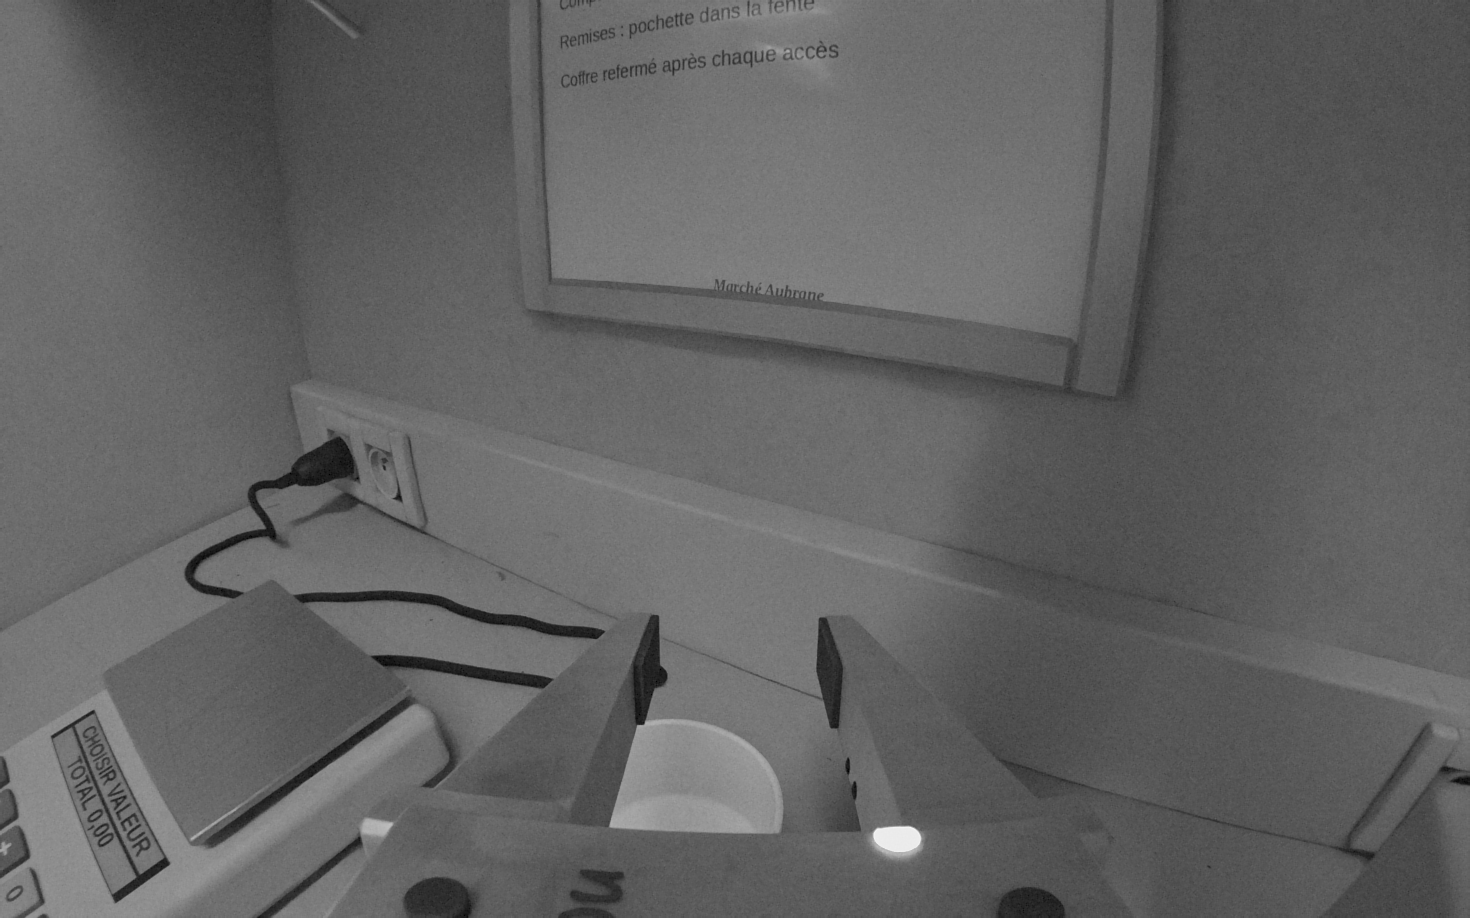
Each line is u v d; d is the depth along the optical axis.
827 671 0.154
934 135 0.243
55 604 0.387
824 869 0.058
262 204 0.510
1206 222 0.206
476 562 0.484
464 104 0.369
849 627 0.166
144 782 0.216
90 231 0.373
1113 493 0.264
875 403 0.309
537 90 0.326
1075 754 0.286
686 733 0.258
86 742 0.226
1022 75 0.216
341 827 0.241
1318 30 0.153
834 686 0.144
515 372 0.432
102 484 0.430
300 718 0.254
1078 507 0.275
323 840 0.233
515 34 0.316
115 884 0.166
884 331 0.281
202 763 0.220
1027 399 0.271
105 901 0.158
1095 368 0.240
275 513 0.547
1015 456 0.283
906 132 0.248
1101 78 0.201
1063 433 0.268
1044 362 0.250
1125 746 0.270
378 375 0.529
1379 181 0.161
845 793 0.299
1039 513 0.286
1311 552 0.222
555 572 0.439
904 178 0.256
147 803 0.206
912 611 0.305
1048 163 0.224
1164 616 0.257
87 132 0.343
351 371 0.553
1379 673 0.203
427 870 0.054
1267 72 0.171
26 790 0.189
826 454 0.333
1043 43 0.206
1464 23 0.115
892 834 0.062
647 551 0.383
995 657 0.291
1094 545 0.277
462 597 0.442
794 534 0.328
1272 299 0.202
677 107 0.294
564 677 0.132
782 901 0.053
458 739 0.324
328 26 0.412
